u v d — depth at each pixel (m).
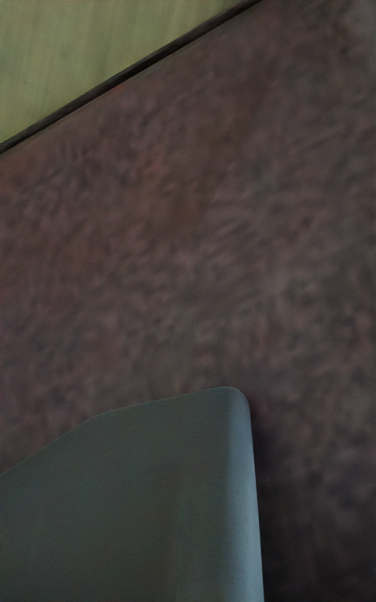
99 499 0.073
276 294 0.087
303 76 0.094
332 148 0.090
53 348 0.098
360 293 0.083
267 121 0.094
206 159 0.096
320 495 0.079
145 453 0.076
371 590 0.075
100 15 0.122
